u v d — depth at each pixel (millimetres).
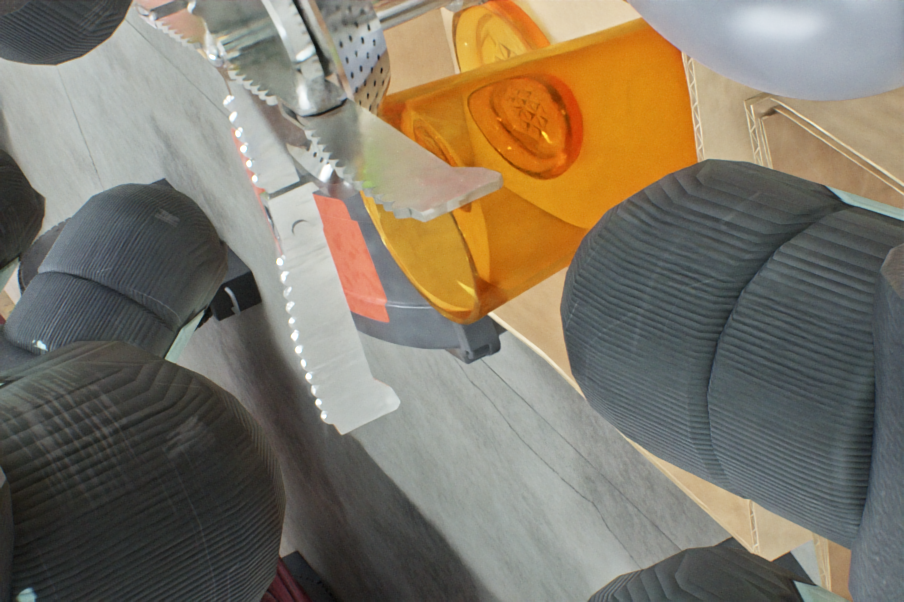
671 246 121
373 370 4492
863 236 115
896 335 104
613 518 3488
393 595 5508
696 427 119
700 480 730
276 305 5054
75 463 120
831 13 341
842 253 114
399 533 5064
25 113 7202
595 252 125
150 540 121
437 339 2193
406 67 882
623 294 122
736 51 363
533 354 3445
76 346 136
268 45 329
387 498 4992
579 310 126
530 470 3791
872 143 514
